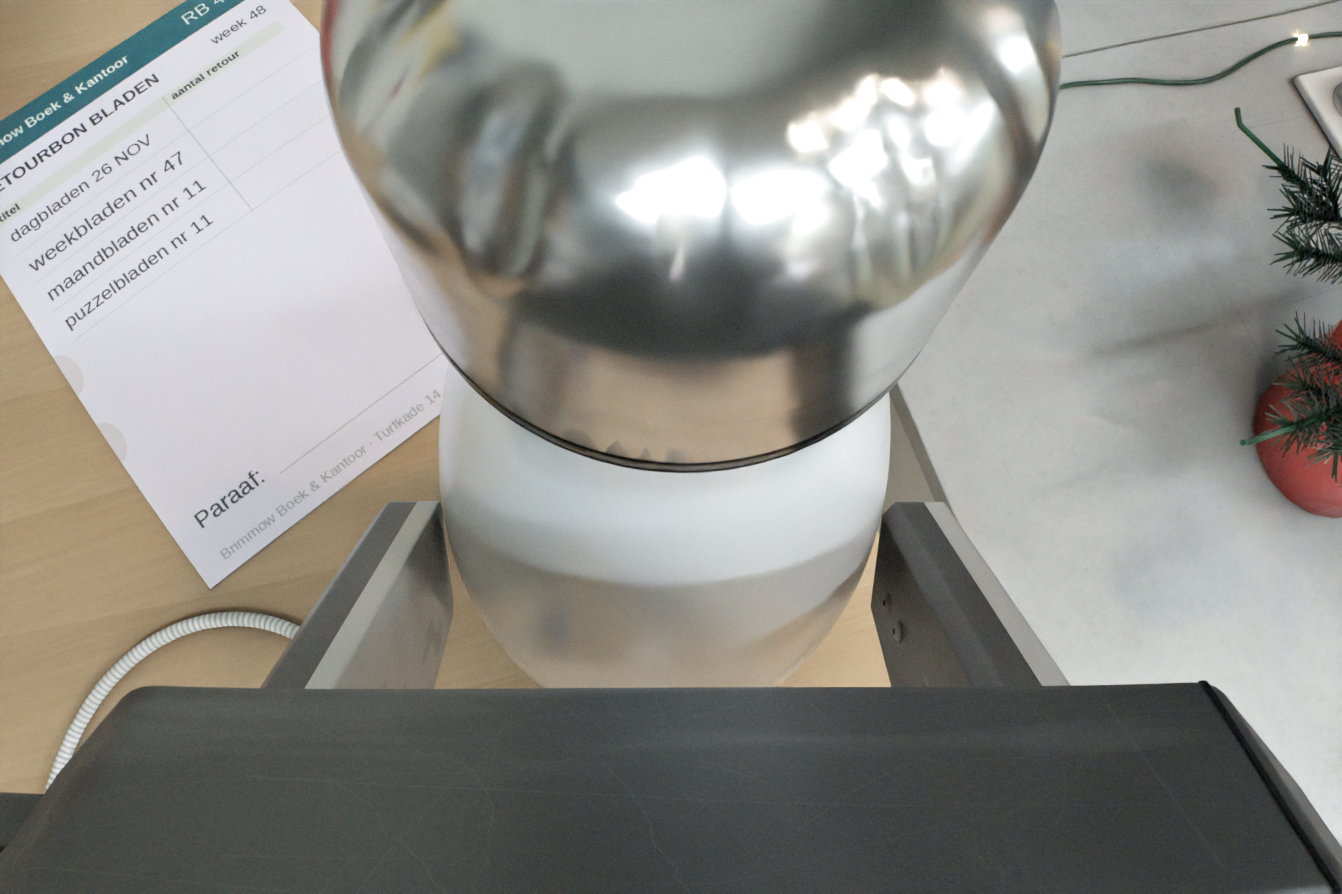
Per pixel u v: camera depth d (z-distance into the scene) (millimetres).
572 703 76
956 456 651
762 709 76
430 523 133
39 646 288
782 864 63
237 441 310
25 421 309
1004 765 71
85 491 303
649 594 99
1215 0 784
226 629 293
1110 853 63
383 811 66
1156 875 62
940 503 140
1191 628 624
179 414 311
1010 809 67
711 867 62
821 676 298
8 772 277
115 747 70
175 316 321
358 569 118
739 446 63
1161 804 67
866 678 298
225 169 339
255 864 61
